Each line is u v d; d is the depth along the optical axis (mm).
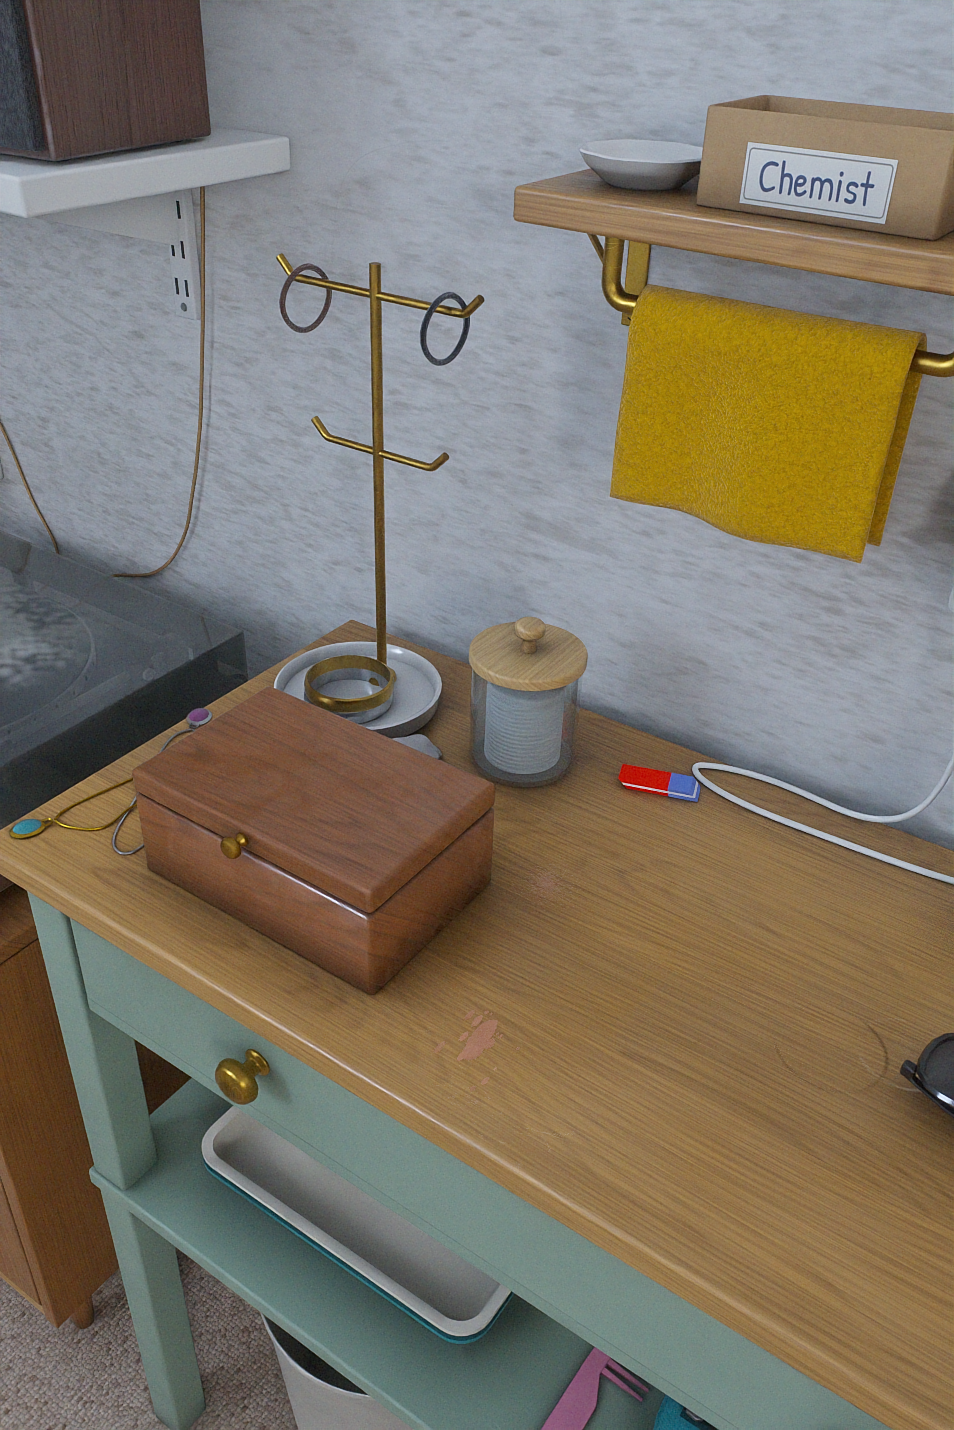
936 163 581
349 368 978
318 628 1149
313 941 690
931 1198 583
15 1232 1098
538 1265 653
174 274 1028
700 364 691
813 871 786
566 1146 602
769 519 701
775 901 760
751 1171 593
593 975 701
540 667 810
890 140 588
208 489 1149
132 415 1165
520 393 893
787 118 611
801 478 684
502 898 754
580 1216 574
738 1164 596
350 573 1088
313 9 846
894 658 815
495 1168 599
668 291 695
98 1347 1284
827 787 894
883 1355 518
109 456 1215
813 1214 574
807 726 880
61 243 1111
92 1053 879
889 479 688
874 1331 527
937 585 774
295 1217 917
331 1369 1268
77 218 919
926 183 587
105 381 1165
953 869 792
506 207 829
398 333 933
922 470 746
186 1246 937
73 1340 1289
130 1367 1267
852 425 656
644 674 946
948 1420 496
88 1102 929
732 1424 617
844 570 807
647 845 803
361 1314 894
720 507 718
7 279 1181
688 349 689
